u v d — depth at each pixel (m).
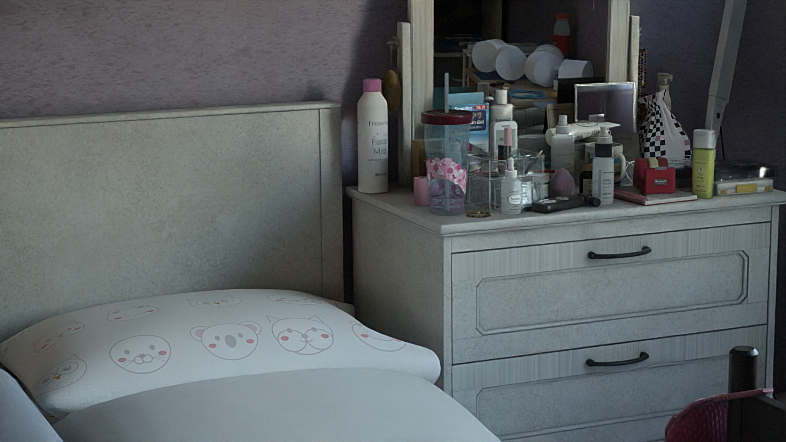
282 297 3.311
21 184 3.324
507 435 3.353
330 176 3.587
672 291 3.459
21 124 3.297
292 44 3.567
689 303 3.481
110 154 3.386
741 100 4.061
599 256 3.331
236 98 3.537
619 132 3.689
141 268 3.455
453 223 3.199
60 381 2.931
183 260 3.489
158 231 3.456
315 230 3.599
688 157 3.671
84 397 2.912
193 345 3.039
